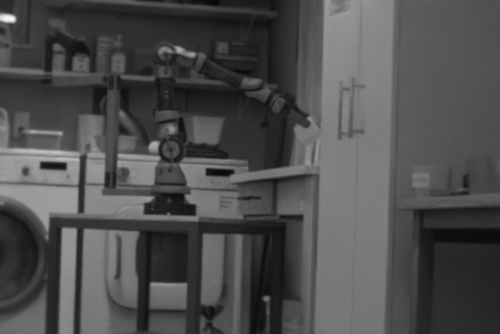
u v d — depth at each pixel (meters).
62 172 5.849
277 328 4.690
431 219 3.600
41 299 5.810
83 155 5.969
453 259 3.850
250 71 6.575
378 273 3.855
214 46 6.616
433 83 3.856
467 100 3.881
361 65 4.064
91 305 5.863
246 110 6.807
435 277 3.834
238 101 6.792
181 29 6.740
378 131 3.907
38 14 6.564
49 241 4.517
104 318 5.875
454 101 3.870
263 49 6.842
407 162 3.827
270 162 6.722
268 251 6.684
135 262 5.883
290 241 6.357
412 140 3.833
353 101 4.117
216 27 6.785
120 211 5.870
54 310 4.498
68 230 5.851
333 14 4.323
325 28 4.396
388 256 3.803
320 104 5.644
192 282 4.251
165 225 4.311
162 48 4.630
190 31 6.751
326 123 4.345
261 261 6.790
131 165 5.926
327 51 4.367
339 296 4.154
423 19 3.857
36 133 5.934
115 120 4.713
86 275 5.863
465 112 3.878
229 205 6.034
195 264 4.249
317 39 5.757
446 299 3.840
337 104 4.253
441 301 3.836
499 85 3.908
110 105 4.716
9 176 5.791
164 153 4.599
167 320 5.944
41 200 5.827
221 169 6.026
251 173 4.989
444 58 3.868
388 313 3.797
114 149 4.709
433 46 3.861
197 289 4.251
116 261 5.807
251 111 6.813
